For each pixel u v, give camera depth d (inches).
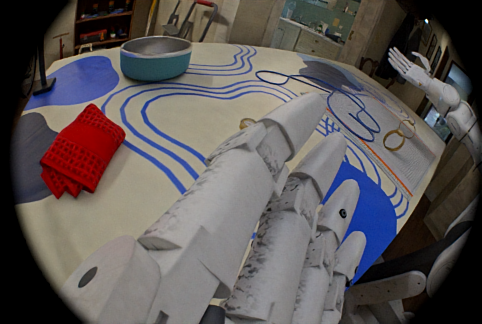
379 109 26.32
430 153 22.10
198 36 43.37
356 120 20.05
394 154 17.51
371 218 10.92
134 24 80.67
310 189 2.47
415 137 23.99
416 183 15.03
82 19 56.73
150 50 18.72
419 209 61.73
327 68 34.44
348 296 18.47
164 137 11.71
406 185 14.28
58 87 12.77
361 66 51.50
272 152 2.00
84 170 7.57
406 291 12.45
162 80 16.60
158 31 80.07
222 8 32.75
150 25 85.98
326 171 2.65
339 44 72.58
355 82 33.79
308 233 2.01
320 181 2.53
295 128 2.26
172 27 50.65
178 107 14.16
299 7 102.06
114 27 74.71
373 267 20.06
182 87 16.35
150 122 12.35
